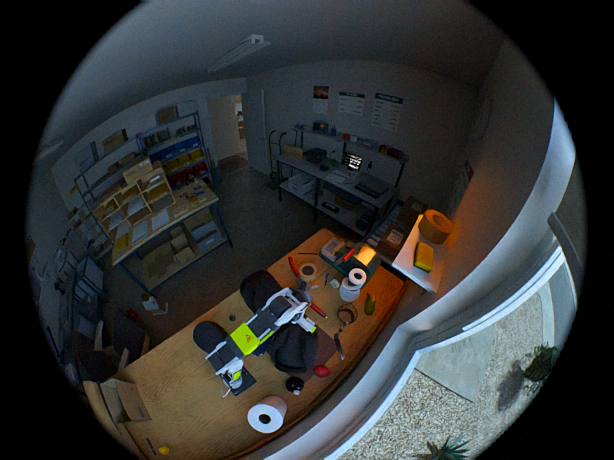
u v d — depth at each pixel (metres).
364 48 0.894
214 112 3.828
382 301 0.904
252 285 0.819
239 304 0.871
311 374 0.621
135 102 1.279
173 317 1.464
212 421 0.366
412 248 0.556
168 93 1.803
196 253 1.947
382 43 0.683
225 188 3.503
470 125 0.923
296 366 0.564
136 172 1.121
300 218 2.804
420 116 1.296
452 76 0.731
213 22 0.332
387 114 1.556
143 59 0.337
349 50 1.029
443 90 0.924
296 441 0.256
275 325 0.386
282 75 2.162
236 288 1.858
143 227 1.288
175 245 1.881
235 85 2.709
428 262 0.472
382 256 1.161
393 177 1.965
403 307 0.682
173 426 0.251
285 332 0.641
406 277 1.031
